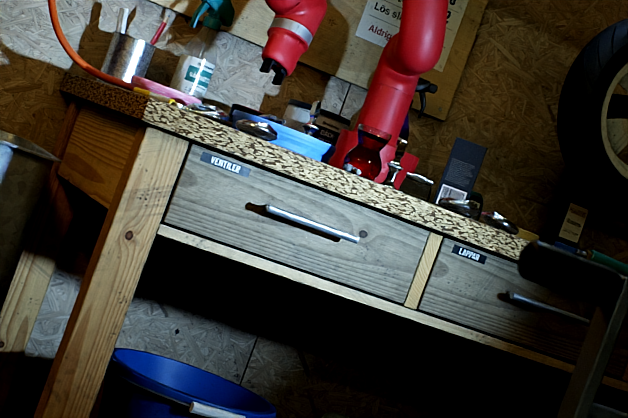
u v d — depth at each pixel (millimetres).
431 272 2181
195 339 2696
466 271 2201
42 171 2139
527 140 2905
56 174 2456
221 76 2637
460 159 2462
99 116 2304
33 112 2514
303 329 2778
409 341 2871
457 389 2931
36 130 2521
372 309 2829
